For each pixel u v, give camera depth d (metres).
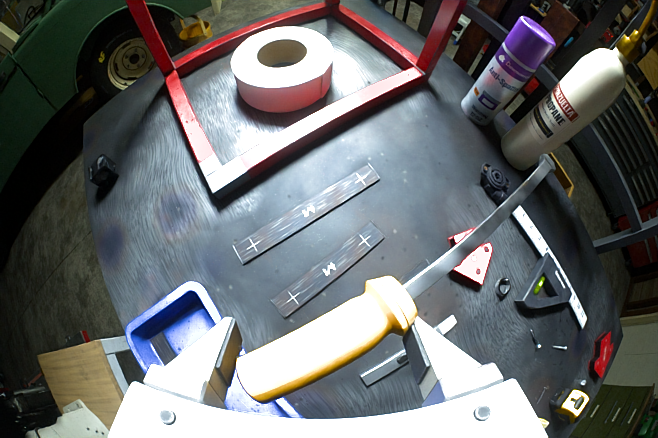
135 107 0.325
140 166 0.289
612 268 1.281
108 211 0.257
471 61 0.476
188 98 0.327
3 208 0.762
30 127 0.575
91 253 0.958
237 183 0.283
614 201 1.333
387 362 0.232
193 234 0.267
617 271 1.276
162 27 1.008
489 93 0.315
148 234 0.258
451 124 0.368
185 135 0.314
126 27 0.812
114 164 0.278
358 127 0.344
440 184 0.326
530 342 0.251
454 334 0.254
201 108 0.333
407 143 0.344
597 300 0.279
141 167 0.288
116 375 0.235
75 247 0.945
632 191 1.100
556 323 0.262
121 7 0.670
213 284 0.250
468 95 0.364
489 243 0.285
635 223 0.223
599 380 0.207
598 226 1.417
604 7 0.123
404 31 0.457
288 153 0.310
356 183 0.309
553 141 0.262
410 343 0.108
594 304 0.276
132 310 0.218
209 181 0.267
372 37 0.409
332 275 0.267
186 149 0.306
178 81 0.320
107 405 0.183
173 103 0.304
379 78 0.387
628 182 1.124
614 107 1.024
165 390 0.056
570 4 0.955
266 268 0.264
